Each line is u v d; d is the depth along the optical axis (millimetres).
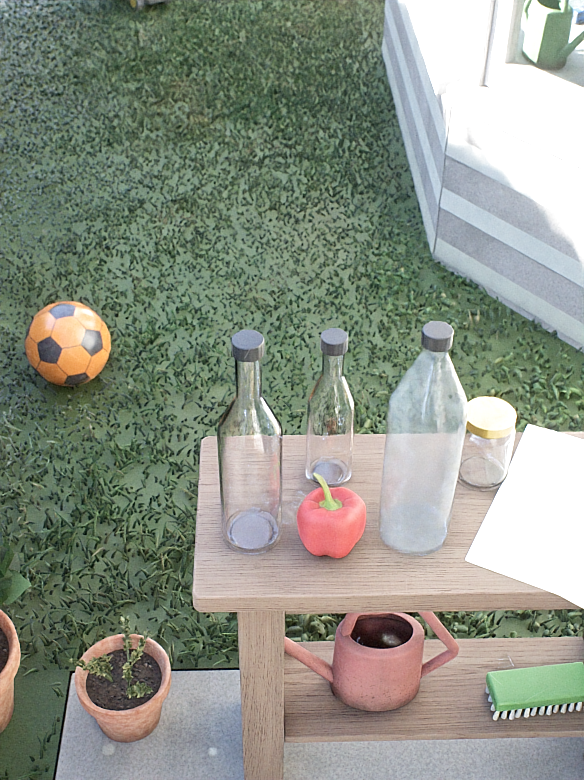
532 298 2525
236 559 1242
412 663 1473
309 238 2846
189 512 2026
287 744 1662
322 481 1230
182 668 1770
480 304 2598
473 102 2372
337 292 2632
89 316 2263
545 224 2395
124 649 1642
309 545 1221
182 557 1937
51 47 3815
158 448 2191
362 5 4241
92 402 2298
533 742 1669
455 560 1244
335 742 1665
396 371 2401
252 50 3864
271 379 2373
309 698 1543
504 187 2451
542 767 1636
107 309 2578
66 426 2227
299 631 1819
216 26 4002
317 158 3197
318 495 1243
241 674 1381
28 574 1911
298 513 1223
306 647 1614
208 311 2569
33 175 3074
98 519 2033
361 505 1223
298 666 1587
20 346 2458
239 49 3788
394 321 2532
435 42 2616
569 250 2369
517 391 2336
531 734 1507
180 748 1654
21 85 3594
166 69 3702
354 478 1350
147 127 3360
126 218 2917
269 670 1376
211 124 3355
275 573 1226
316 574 1225
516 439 1411
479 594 1208
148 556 1951
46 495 2064
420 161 2959
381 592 1205
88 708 1580
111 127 3333
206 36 3928
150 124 3375
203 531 1276
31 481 2112
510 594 1209
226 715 1701
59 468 2142
